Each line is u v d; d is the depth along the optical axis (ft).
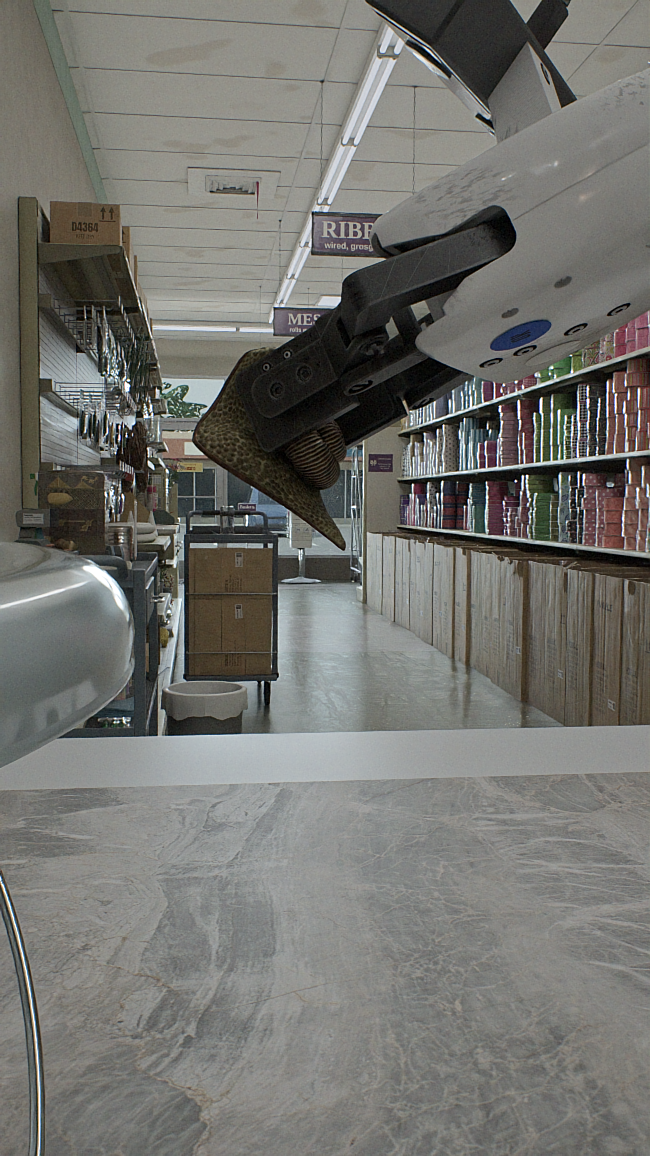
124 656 0.399
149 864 2.672
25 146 12.799
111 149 21.176
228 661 17.755
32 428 12.443
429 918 2.338
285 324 26.628
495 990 1.994
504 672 19.898
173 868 2.644
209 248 29.406
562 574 16.799
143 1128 1.548
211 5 15.024
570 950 2.175
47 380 12.506
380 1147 1.506
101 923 2.297
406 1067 1.720
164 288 35.060
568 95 1.281
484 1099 1.630
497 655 20.338
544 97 1.129
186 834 2.914
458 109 18.930
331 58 16.753
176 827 2.976
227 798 3.270
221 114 19.253
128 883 2.538
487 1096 1.638
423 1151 1.498
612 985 2.019
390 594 31.562
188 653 17.542
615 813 3.141
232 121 19.562
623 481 18.803
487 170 1.037
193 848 2.797
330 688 19.953
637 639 14.034
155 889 2.500
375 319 1.076
